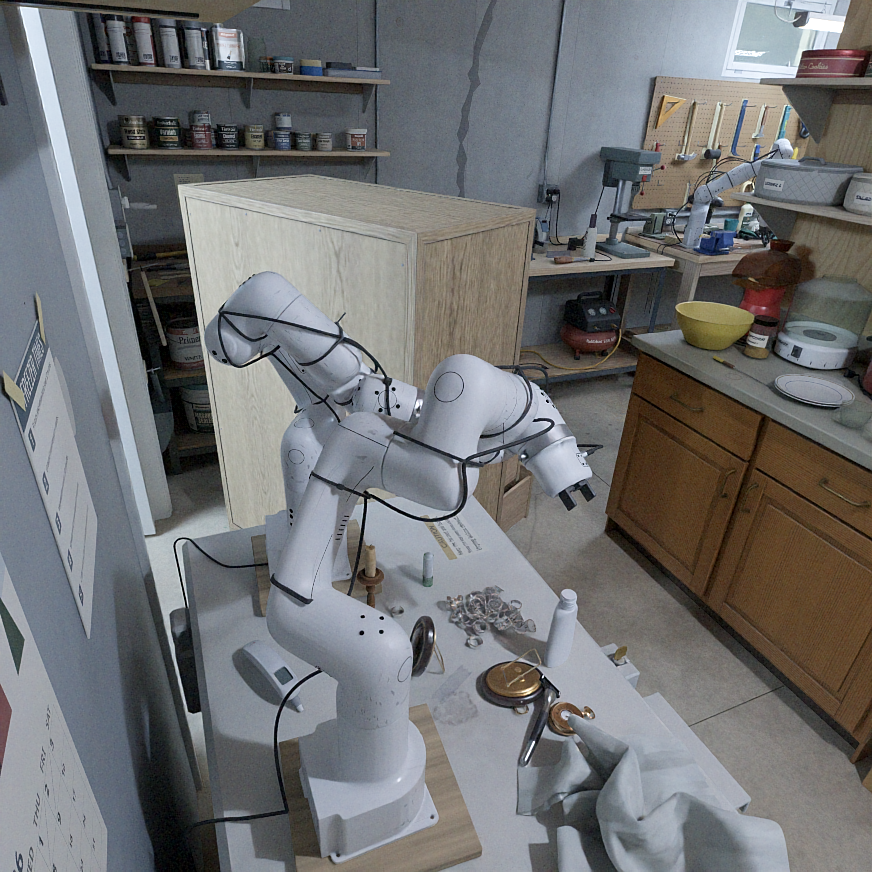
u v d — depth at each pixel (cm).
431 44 304.9
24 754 39.4
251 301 86.8
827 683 177.6
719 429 198.5
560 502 288.6
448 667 95.5
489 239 166.4
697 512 213.4
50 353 70.3
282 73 268.6
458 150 334.4
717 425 199.0
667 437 221.1
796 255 226.3
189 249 200.8
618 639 216.3
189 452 292.9
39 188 84.1
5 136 67.9
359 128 298.8
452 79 316.4
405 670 62.3
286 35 279.4
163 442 256.7
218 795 77.2
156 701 113.3
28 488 52.3
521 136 344.8
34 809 39.5
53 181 90.8
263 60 271.9
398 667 61.3
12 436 50.2
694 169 398.2
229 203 179.7
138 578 118.7
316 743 73.4
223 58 258.3
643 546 245.4
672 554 229.1
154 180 285.2
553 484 79.9
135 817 73.9
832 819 164.3
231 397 218.6
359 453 65.4
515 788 79.2
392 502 133.3
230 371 212.8
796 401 179.4
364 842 69.4
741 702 195.5
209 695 89.3
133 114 270.6
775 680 203.6
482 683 91.5
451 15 302.5
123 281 218.1
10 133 70.9
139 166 280.4
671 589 239.8
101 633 72.9
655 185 392.0
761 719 190.3
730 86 380.3
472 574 114.3
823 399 178.6
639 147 377.6
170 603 222.3
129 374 232.0
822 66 183.8
